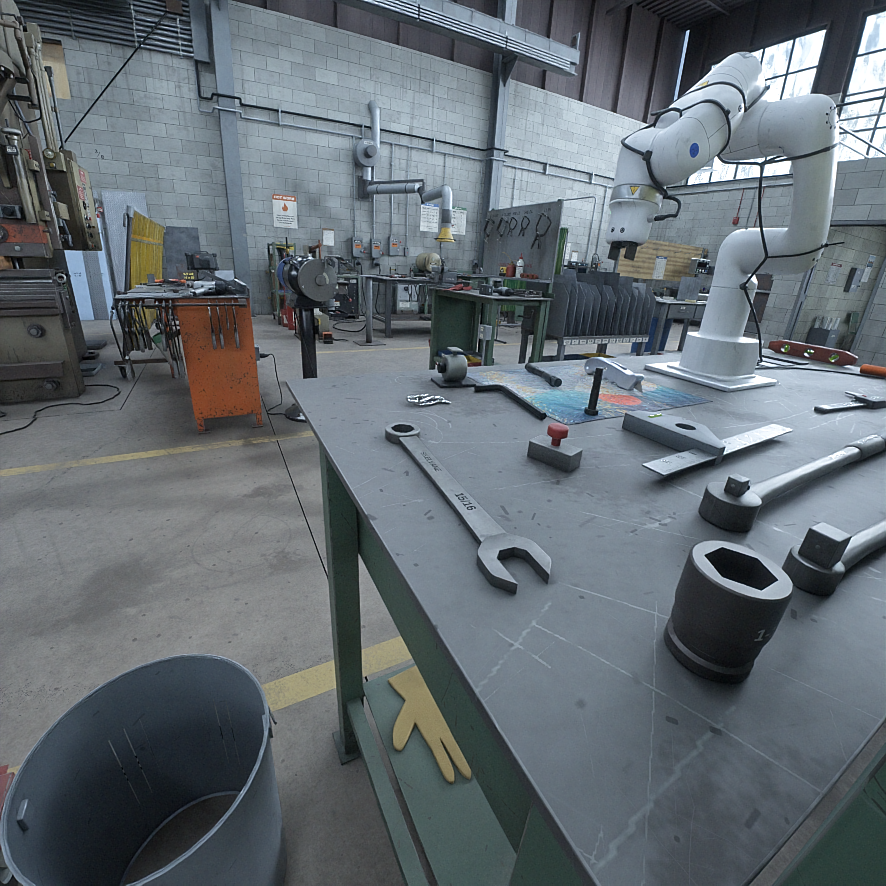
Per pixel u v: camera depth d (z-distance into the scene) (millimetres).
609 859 140
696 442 469
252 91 6769
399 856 652
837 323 6798
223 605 1369
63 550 1557
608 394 701
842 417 662
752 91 616
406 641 593
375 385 678
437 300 4007
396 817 703
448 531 319
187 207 6947
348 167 7860
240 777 857
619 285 3777
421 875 631
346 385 669
